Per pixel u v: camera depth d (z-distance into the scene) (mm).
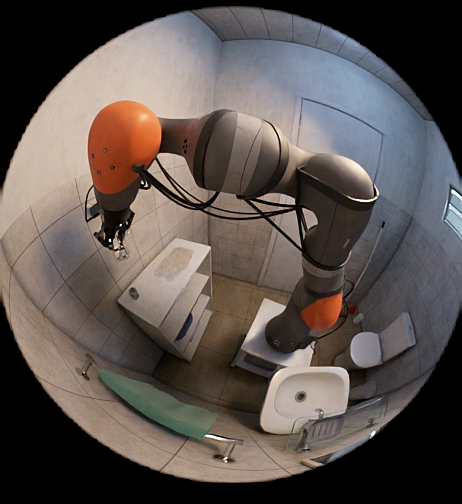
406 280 732
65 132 126
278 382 418
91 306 394
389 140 510
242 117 146
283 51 372
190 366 1011
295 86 611
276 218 1318
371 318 1140
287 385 460
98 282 440
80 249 341
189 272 773
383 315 943
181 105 585
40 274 158
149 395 185
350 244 229
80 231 332
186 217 1106
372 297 1268
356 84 336
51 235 206
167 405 197
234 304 1634
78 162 240
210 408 553
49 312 171
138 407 121
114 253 339
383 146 578
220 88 766
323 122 732
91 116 187
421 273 518
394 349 470
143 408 123
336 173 174
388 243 1010
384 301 1012
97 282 435
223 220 1510
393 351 468
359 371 786
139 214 632
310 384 449
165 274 741
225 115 140
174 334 723
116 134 107
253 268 1757
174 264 808
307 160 231
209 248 954
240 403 751
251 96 771
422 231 553
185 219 1098
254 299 1707
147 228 716
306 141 879
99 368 161
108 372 167
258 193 215
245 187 197
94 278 418
